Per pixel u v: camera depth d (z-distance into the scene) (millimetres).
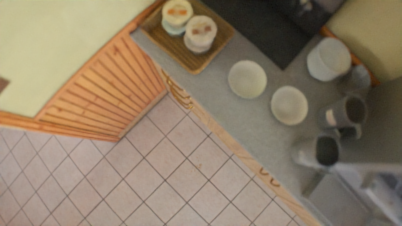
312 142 578
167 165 1595
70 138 1629
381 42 606
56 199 1528
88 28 625
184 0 723
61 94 722
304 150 612
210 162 1601
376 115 584
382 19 548
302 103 728
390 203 484
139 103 1451
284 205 1535
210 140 1634
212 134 1643
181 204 1539
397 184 476
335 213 667
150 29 815
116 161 1598
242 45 802
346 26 686
